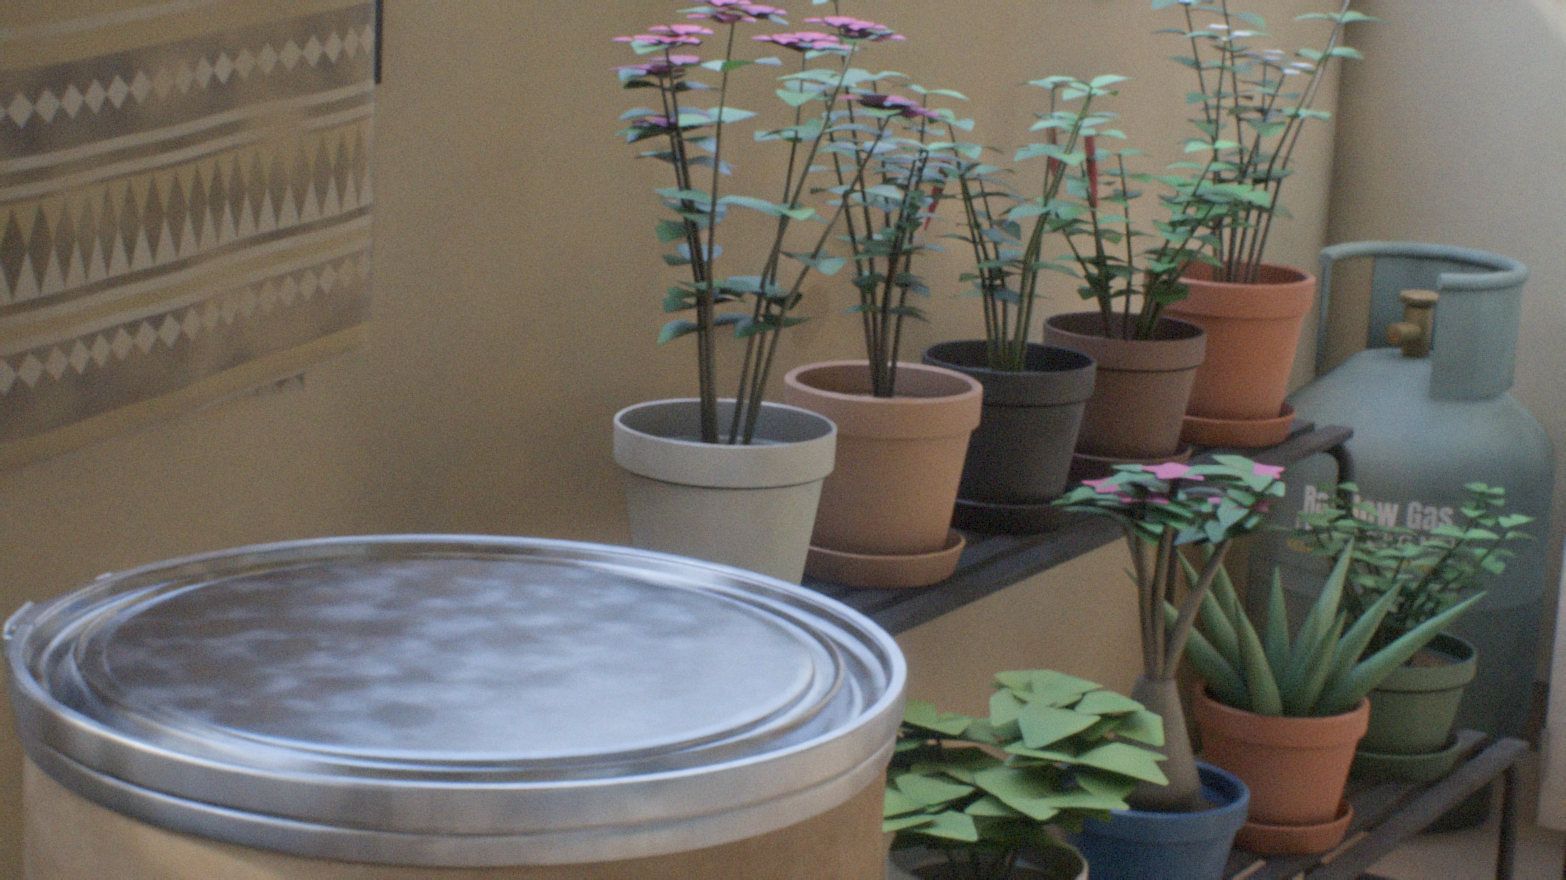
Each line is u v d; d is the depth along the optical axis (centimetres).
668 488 222.6
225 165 194.9
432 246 232.0
